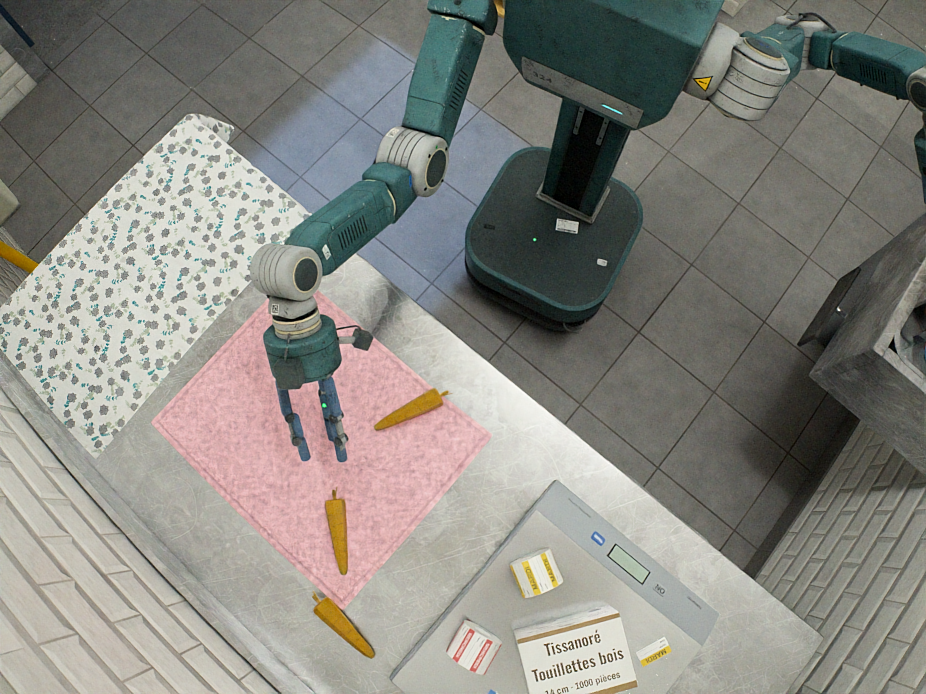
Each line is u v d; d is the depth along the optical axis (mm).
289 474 995
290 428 891
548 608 907
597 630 833
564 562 923
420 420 1017
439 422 1016
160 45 2247
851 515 1448
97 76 2217
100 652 624
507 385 1034
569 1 820
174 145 1153
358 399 1026
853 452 1673
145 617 768
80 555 767
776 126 2136
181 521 980
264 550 969
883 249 1813
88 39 2267
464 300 1976
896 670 934
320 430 1013
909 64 841
